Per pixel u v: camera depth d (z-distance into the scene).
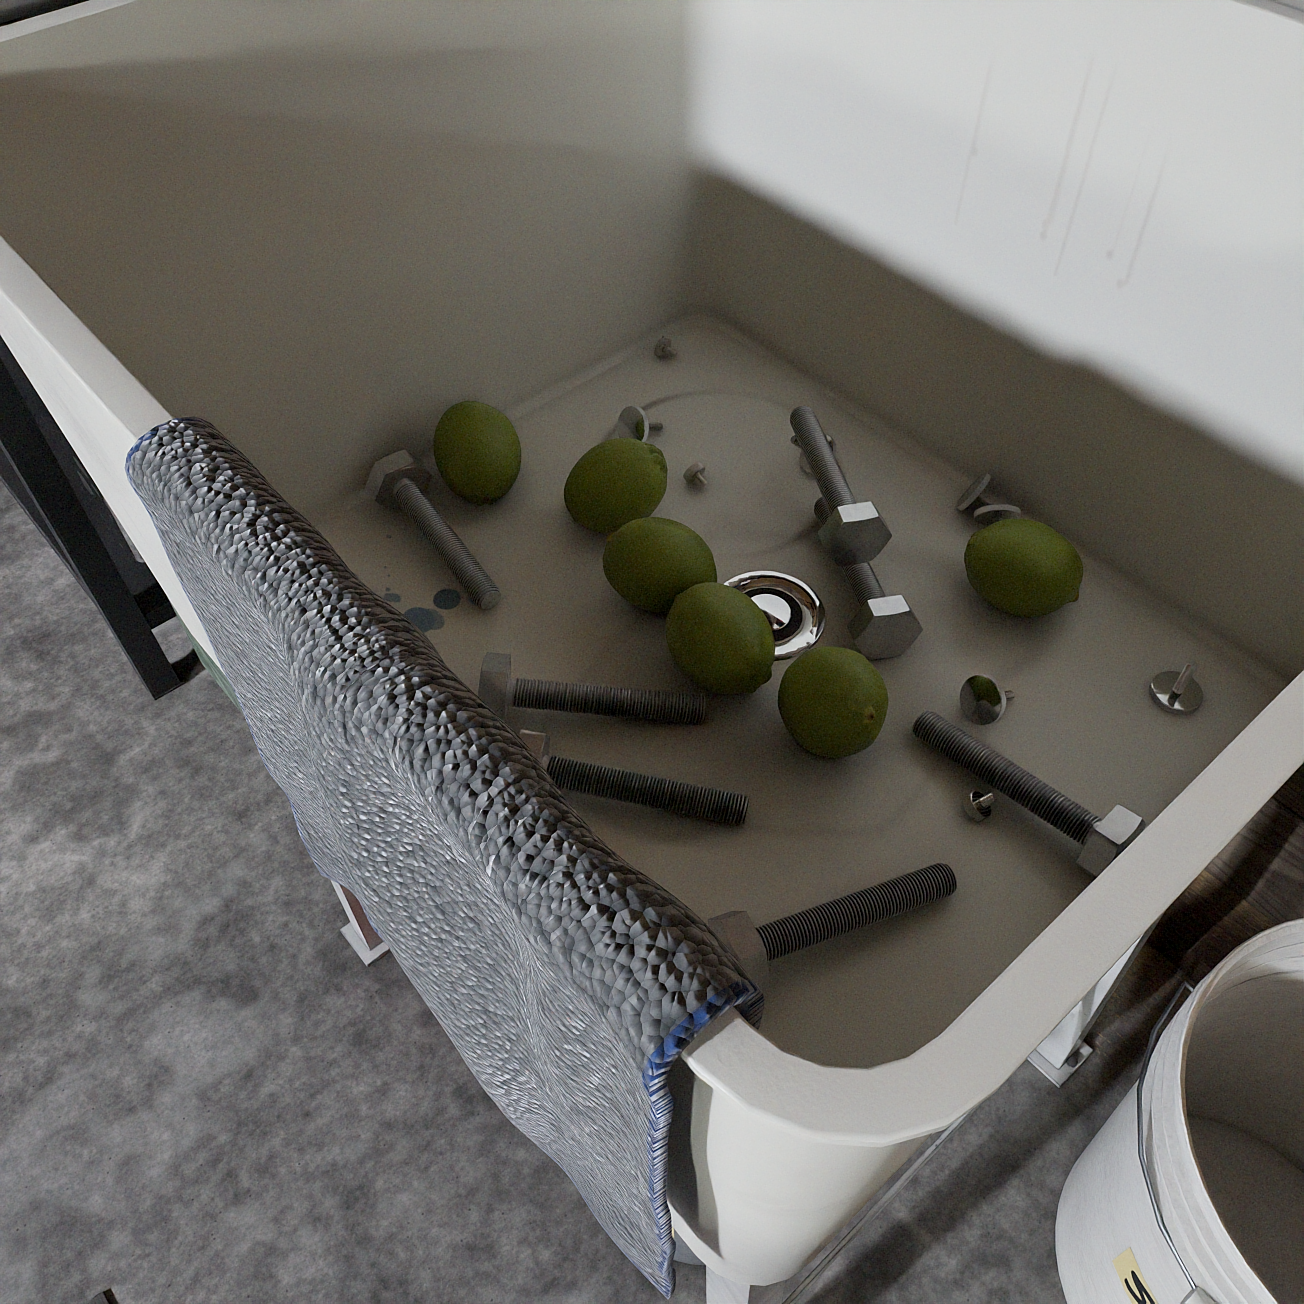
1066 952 0.235
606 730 0.668
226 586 0.329
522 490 0.797
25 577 1.482
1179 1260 0.705
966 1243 0.979
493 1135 1.039
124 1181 1.018
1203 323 0.612
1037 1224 0.988
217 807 1.261
